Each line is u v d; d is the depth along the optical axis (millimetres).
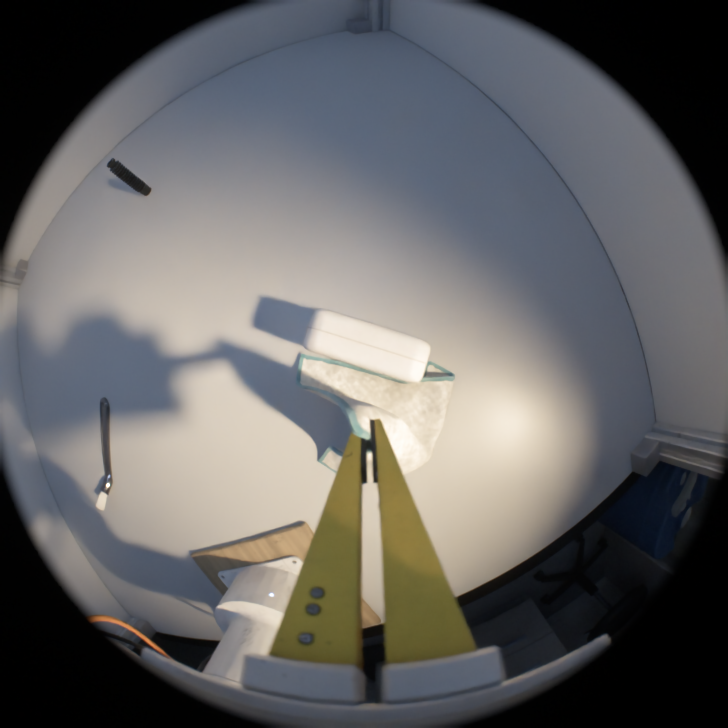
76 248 299
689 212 106
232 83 297
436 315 283
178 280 290
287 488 284
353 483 97
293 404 285
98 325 294
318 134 290
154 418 289
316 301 286
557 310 280
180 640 287
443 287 283
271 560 274
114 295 293
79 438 293
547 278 280
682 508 316
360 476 103
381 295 284
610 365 277
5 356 251
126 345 291
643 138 109
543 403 279
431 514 280
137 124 295
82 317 295
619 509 499
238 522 285
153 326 291
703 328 145
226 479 286
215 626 283
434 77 288
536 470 278
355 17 257
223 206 291
